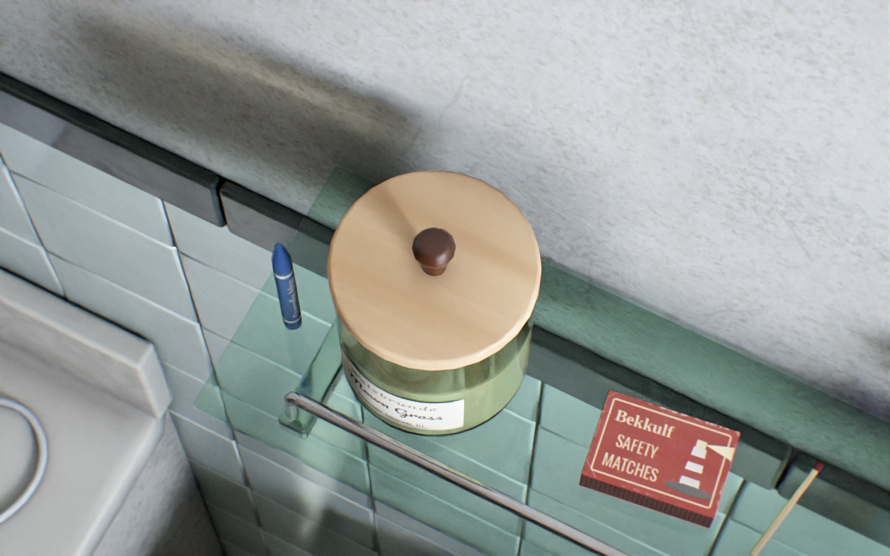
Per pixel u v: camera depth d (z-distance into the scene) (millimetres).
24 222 1146
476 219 741
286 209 933
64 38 888
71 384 1322
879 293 719
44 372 1326
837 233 695
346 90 791
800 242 715
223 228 987
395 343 721
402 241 738
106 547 1359
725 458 780
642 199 747
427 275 732
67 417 1313
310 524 1460
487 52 705
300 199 918
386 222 741
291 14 756
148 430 1309
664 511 786
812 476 792
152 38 840
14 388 1321
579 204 777
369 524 1372
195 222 1000
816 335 775
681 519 787
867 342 759
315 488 1358
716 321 810
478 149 779
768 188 691
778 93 634
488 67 715
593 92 693
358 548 1452
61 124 961
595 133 719
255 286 1042
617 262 807
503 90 725
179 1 795
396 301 728
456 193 746
